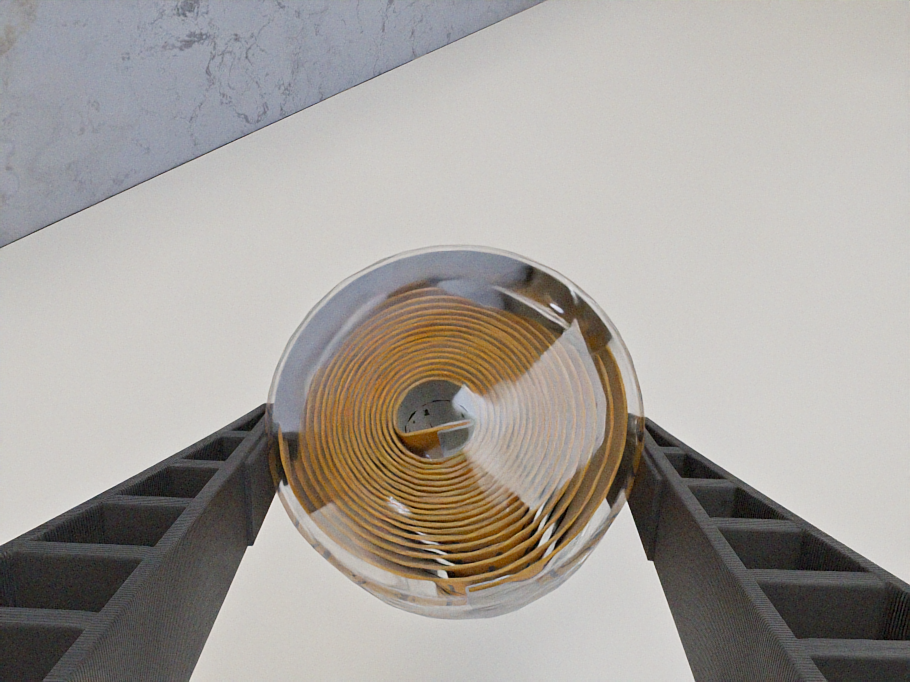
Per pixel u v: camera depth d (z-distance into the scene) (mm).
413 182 474
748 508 105
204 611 95
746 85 617
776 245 464
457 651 271
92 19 375
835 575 83
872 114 603
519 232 448
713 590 88
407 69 580
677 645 280
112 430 323
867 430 364
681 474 121
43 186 399
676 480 108
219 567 101
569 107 561
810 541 93
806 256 459
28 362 345
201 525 93
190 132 458
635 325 401
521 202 470
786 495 332
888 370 395
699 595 93
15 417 323
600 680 268
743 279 437
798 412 368
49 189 403
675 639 281
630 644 278
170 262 401
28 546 83
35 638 70
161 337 363
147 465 313
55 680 61
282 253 415
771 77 632
